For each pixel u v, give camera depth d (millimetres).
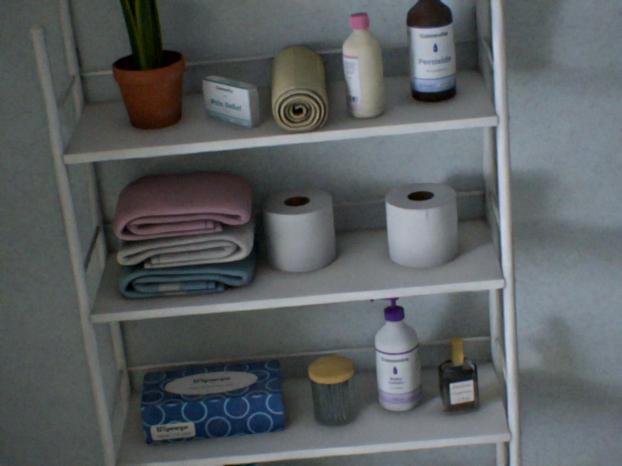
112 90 2313
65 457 2585
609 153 2361
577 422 2562
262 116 2170
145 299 2229
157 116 2151
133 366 2494
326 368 2338
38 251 2424
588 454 2589
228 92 2131
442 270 2226
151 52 2135
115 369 2515
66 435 2567
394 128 2081
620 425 2565
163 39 2280
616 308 2473
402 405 2367
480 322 2482
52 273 2441
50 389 2530
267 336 2491
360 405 2407
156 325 2481
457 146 2354
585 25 2275
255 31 2276
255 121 2124
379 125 2084
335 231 2404
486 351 2505
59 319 2475
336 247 2343
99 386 2250
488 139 2323
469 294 2461
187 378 2399
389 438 2304
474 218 2405
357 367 2516
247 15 2266
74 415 2551
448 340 2475
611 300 2467
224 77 2306
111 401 2540
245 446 2322
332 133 2083
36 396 2535
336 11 2264
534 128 2343
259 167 2367
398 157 2361
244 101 2111
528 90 2317
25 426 2559
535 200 2393
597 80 2311
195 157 2359
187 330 2485
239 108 2125
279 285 2231
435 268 2235
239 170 2369
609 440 2577
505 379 2343
